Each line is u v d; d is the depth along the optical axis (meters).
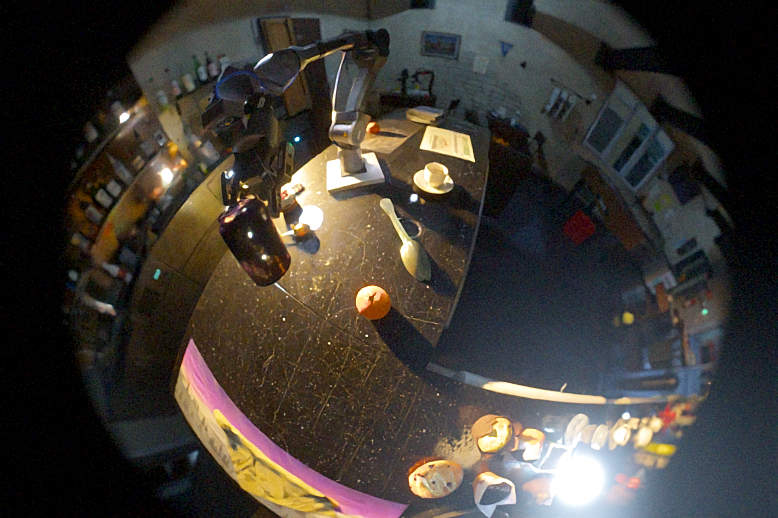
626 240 0.919
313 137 1.362
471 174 0.516
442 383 0.249
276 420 0.186
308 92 0.916
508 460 0.140
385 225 0.399
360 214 0.413
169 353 0.453
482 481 0.112
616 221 0.929
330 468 0.147
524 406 0.207
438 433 0.199
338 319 0.299
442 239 0.386
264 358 0.247
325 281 0.333
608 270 1.408
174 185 0.575
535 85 1.118
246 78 0.089
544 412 0.189
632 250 1.486
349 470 0.150
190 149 0.477
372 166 0.485
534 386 0.881
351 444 0.184
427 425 0.209
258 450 0.130
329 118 1.981
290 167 0.188
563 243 1.574
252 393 0.204
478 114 2.057
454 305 0.365
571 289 1.283
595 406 0.148
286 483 0.099
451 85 1.800
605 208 1.099
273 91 0.142
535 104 1.372
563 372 0.888
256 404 0.193
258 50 0.481
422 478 0.131
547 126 1.534
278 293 0.314
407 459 0.171
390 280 0.338
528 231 1.612
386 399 0.235
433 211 0.424
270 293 0.313
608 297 1.200
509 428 0.153
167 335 0.468
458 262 0.360
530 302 1.237
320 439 0.182
